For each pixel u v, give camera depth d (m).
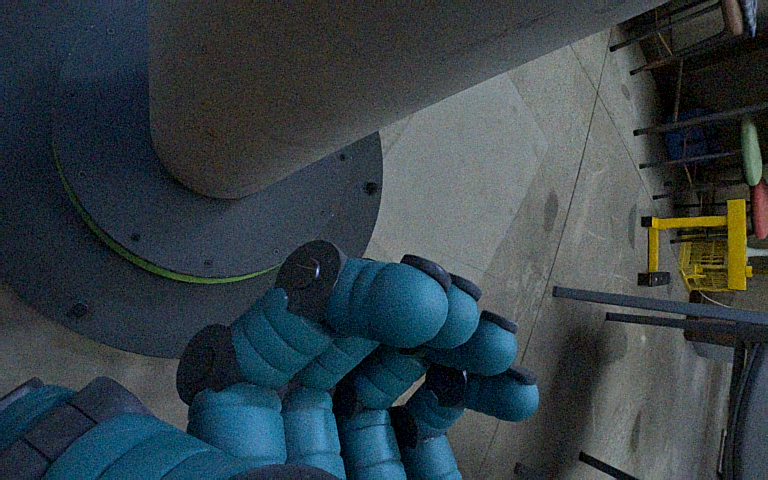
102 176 0.294
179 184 0.333
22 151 0.322
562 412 1.020
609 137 1.234
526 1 0.065
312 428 0.069
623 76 1.359
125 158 0.304
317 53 0.094
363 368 0.086
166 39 0.131
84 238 0.355
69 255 0.346
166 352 0.402
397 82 0.105
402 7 0.072
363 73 0.100
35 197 0.328
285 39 0.092
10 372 0.345
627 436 1.367
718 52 1.369
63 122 0.275
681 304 0.745
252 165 0.214
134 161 0.309
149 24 0.147
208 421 0.052
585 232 1.093
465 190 0.765
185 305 0.416
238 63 0.111
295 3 0.079
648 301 0.796
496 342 0.071
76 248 0.350
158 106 0.207
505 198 0.846
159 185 0.322
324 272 0.059
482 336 0.073
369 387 0.084
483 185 0.799
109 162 0.297
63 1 0.338
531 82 0.931
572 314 1.041
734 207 1.201
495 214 0.823
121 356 0.409
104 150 0.294
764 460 0.614
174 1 0.106
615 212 1.246
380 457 0.077
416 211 0.685
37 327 0.360
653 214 1.526
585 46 1.152
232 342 0.060
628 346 1.334
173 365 0.445
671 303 0.760
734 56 1.352
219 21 0.097
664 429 1.700
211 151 0.206
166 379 0.439
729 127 1.622
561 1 0.064
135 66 0.307
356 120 0.139
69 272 0.346
